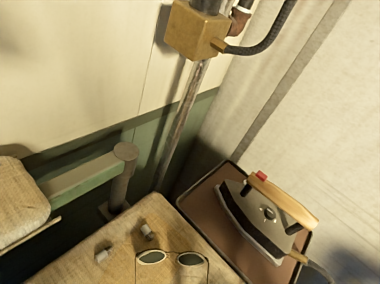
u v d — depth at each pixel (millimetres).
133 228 432
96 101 394
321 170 651
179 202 535
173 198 1196
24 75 278
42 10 248
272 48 617
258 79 673
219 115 811
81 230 685
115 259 385
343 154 599
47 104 327
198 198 552
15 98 288
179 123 494
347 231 666
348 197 630
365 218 621
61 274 348
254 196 548
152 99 517
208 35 310
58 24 269
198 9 304
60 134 381
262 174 485
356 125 557
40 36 263
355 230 650
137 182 770
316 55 558
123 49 365
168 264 406
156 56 434
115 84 401
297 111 634
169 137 529
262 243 492
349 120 563
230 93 750
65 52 297
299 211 453
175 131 510
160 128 640
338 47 525
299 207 456
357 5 479
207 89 707
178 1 306
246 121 750
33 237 518
